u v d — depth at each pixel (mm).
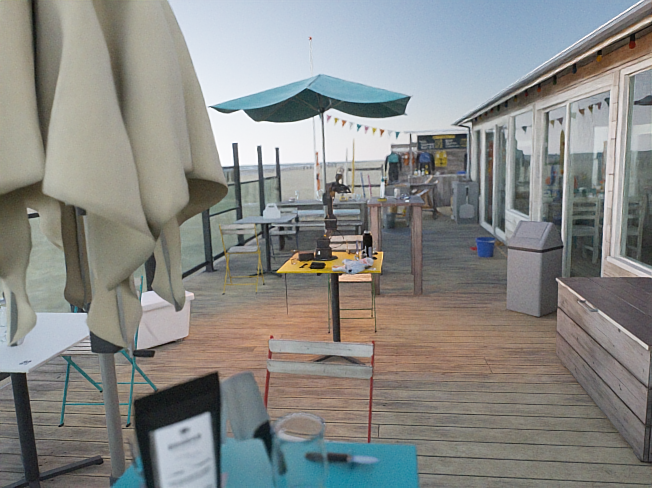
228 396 1106
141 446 975
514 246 4646
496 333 4194
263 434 1137
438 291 5571
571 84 5101
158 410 986
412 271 6397
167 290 1883
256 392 1125
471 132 11846
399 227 10873
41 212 1931
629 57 3835
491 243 7291
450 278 6149
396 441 2641
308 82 6566
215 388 1063
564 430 2693
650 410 2285
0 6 1285
